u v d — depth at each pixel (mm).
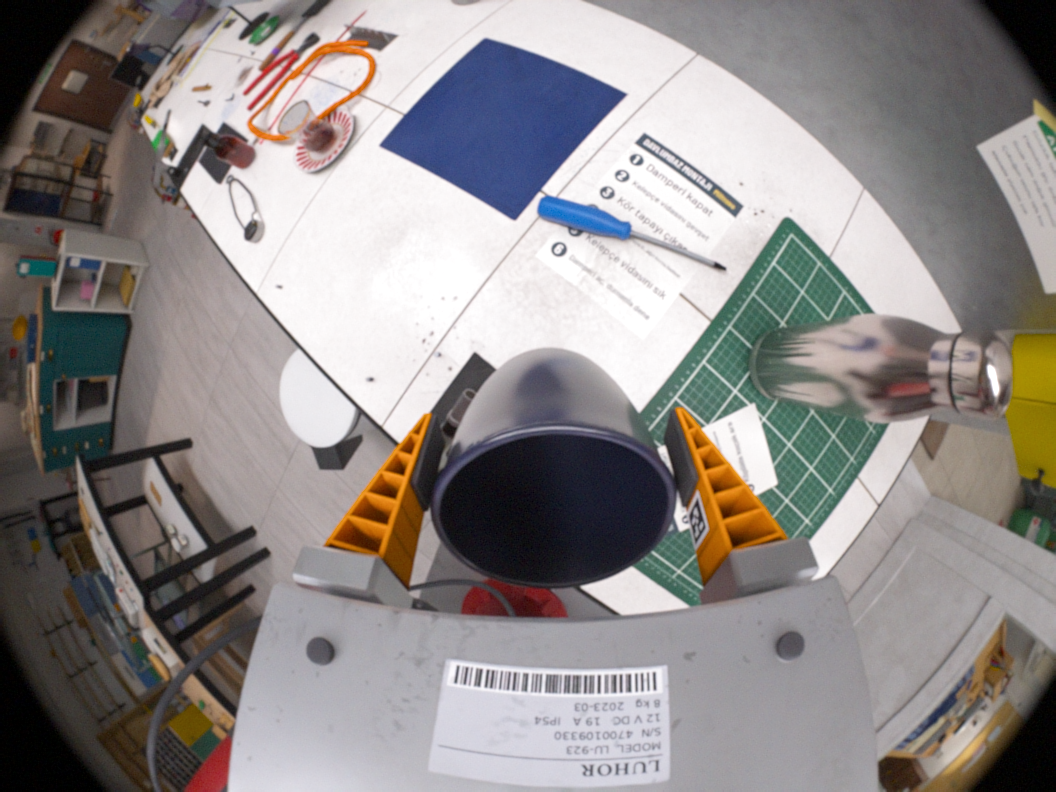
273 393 1331
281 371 1318
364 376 434
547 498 181
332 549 84
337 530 92
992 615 320
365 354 431
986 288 219
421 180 408
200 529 1138
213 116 452
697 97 357
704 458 116
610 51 364
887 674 635
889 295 343
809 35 193
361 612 60
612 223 363
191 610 1639
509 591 630
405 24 392
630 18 350
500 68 383
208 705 618
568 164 386
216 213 456
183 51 479
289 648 51
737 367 378
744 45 279
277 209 437
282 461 1350
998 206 127
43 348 691
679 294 390
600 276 392
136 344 1504
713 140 361
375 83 405
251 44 433
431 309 417
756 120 349
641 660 52
